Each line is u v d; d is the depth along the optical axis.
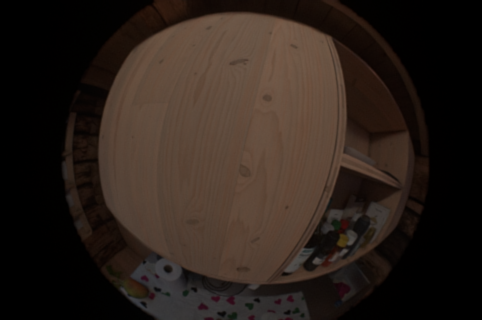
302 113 0.104
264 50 0.096
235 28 0.090
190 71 0.102
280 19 0.082
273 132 0.108
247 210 0.117
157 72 0.101
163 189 0.118
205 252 0.128
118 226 0.517
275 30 0.089
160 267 0.198
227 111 0.107
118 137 0.114
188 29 0.088
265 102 0.105
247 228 0.120
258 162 0.111
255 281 0.138
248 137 0.109
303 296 0.217
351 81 0.170
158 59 0.097
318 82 0.099
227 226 0.120
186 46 0.095
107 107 0.107
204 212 0.119
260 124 0.107
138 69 0.098
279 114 0.105
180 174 0.115
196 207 0.119
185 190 0.117
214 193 0.116
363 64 0.086
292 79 0.100
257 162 0.111
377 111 0.191
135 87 0.103
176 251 0.133
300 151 0.109
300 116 0.105
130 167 0.118
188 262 0.135
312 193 0.113
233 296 0.255
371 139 0.356
